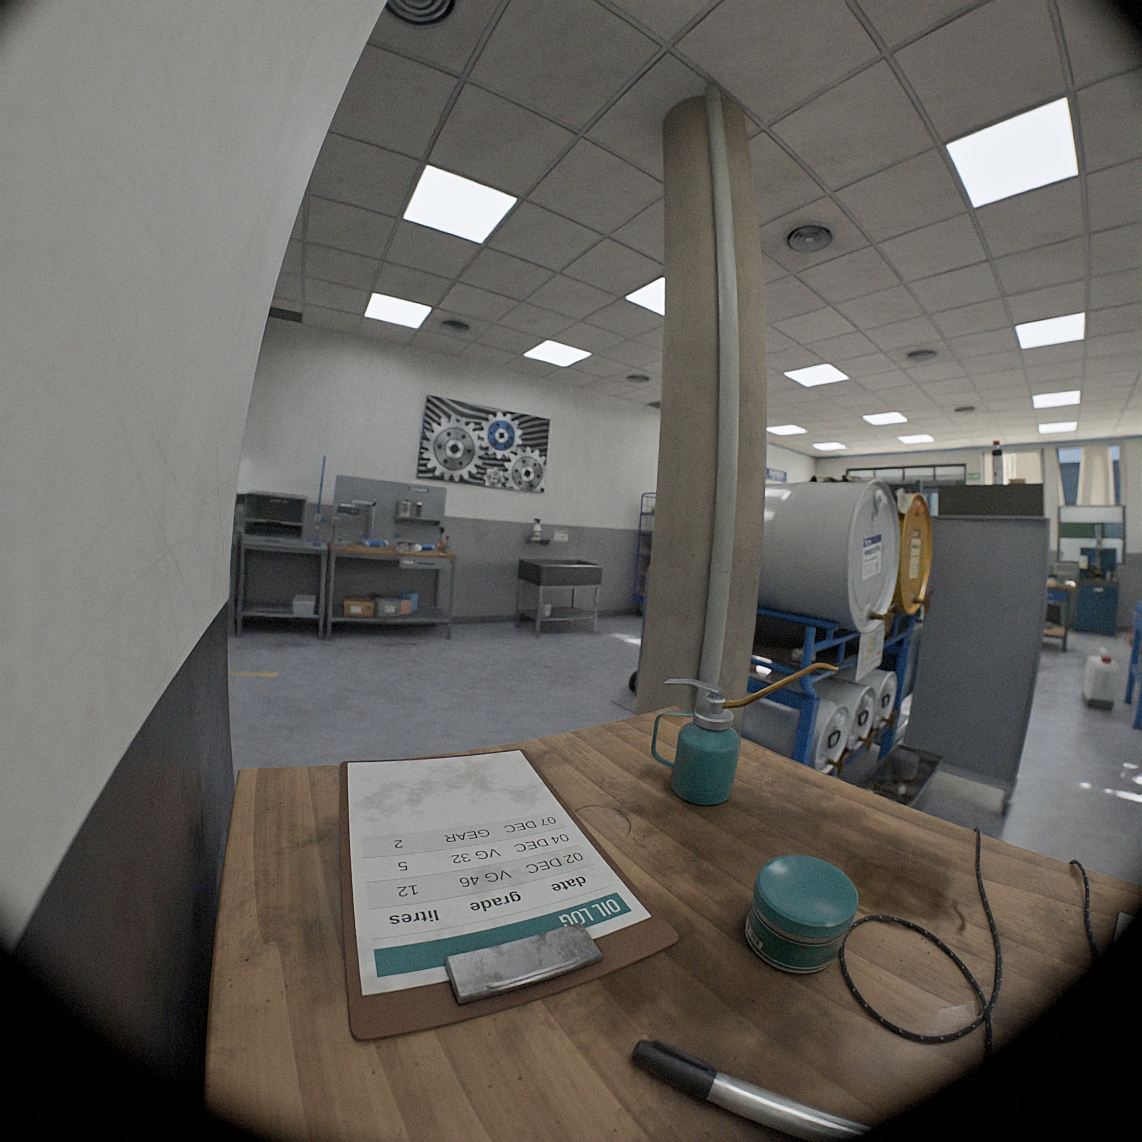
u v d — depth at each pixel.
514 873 0.288
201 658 0.310
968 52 0.915
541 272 3.132
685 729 0.443
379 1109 0.096
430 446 4.947
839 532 1.314
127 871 0.118
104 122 0.080
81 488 0.117
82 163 0.078
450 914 0.236
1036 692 2.628
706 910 0.251
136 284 0.135
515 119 1.709
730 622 1.255
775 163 1.768
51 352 0.089
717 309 1.358
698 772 0.404
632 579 6.441
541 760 0.487
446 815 0.355
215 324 0.266
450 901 0.249
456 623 5.030
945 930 0.183
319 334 4.350
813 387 4.933
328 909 0.220
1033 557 1.524
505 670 3.669
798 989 0.169
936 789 1.675
